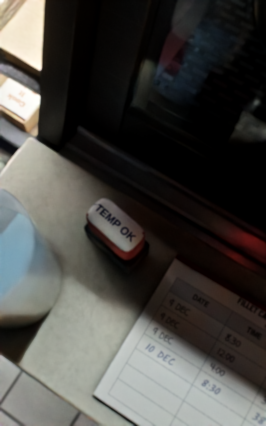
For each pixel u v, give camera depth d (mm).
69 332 417
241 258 455
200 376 399
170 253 437
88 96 458
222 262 434
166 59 556
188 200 473
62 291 428
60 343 414
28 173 463
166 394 395
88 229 408
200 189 461
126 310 422
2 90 1163
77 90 442
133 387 397
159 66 552
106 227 369
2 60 819
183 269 426
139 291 427
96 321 420
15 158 468
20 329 418
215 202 472
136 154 489
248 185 426
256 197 430
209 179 446
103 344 414
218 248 458
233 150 526
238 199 444
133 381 399
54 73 419
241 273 431
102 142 486
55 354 412
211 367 401
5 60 819
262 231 463
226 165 429
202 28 574
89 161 484
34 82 805
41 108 460
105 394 396
